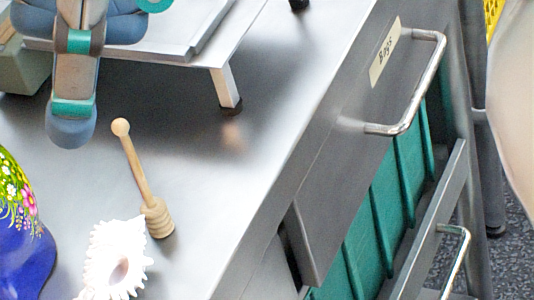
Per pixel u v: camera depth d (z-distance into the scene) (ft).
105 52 2.889
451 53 4.161
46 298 2.561
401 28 3.406
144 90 3.067
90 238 2.502
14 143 3.026
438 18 3.736
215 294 2.482
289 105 2.879
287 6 3.210
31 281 2.561
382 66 3.293
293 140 2.775
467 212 4.775
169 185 2.756
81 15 1.075
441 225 4.201
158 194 2.740
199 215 2.653
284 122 2.834
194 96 2.996
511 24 0.404
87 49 1.095
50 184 2.862
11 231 2.457
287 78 2.963
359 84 3.145
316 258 3.031
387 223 4.049
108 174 2.839
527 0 0.398
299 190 2.861
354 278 3.734
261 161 2.745
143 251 2.606
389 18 3.259
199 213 2.658
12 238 2.465
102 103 3.067
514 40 0.388
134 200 2.744
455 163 4.342
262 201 2.645
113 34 1.236
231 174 2.734
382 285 4.152
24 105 3.147
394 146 3.964
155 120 2.958
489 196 5.778
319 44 3.042
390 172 3.977
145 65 3.153
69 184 2.845
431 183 4.485
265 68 3.017
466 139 4.477
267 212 2.672
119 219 2.705
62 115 1.170
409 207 4.179
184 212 2.672
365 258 3.879
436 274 5.922
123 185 2.794
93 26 1.087
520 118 0.362
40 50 3.121
